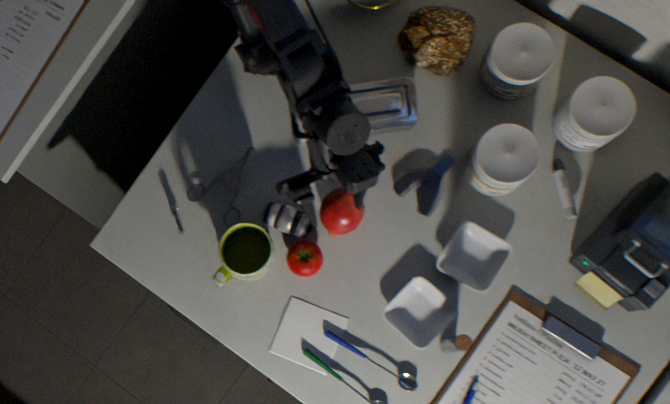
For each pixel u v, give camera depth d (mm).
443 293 1429
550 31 1412
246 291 1510
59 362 2515
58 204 2547
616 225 1293
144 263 1558
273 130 1516
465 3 1449
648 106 1367
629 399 1347
